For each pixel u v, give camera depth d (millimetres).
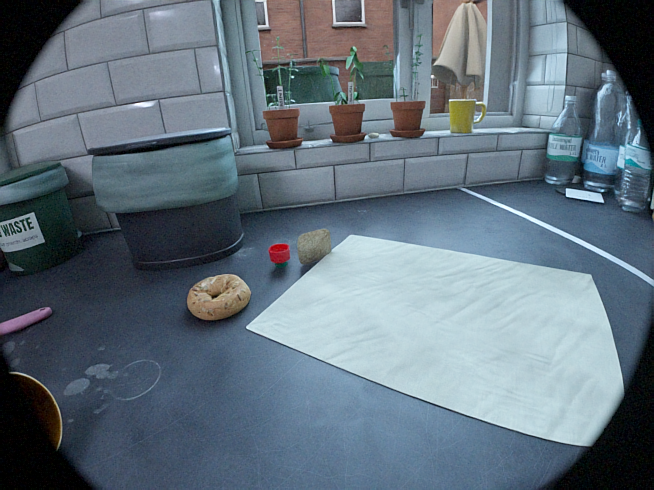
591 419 206
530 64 897
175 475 203
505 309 354
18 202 475
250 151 719
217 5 641
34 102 569
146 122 645
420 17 802
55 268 548
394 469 202
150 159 429
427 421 236
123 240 661
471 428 225
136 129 647
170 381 290
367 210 731
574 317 323
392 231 602
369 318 360
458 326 336
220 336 351
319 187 786
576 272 411
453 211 684
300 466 210
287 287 439
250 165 730
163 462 212
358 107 715
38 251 523
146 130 652
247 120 838
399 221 649
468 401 247
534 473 180
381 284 427
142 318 389
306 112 874
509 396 245
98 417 247
